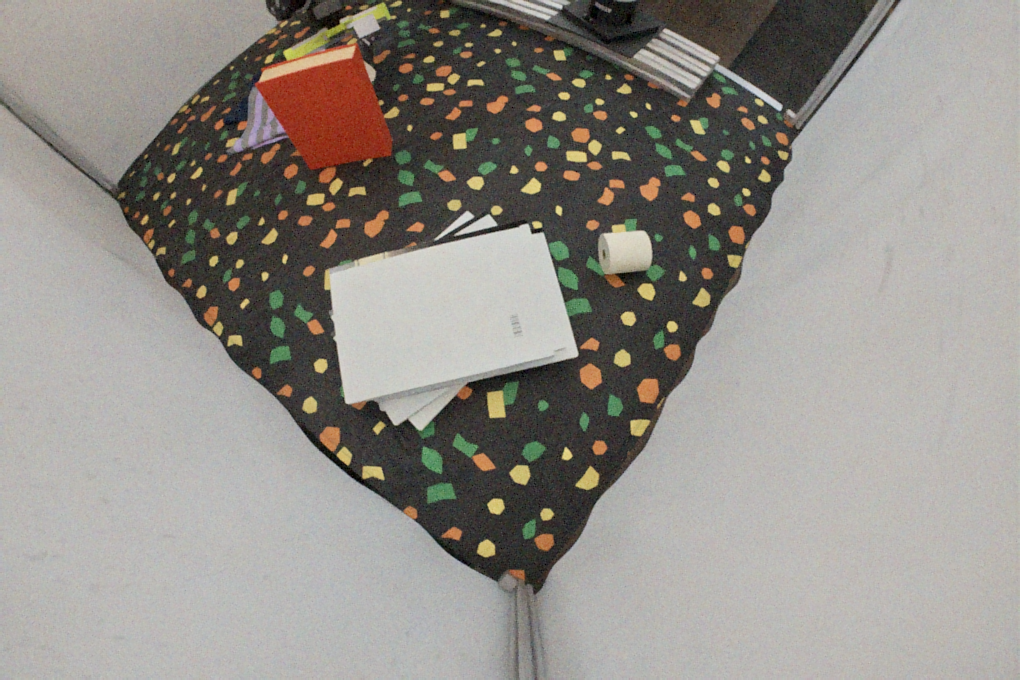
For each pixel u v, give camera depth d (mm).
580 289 541
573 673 229
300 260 551
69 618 60
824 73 1745
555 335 482
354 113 489
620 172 587
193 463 238
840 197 314
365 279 485
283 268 548
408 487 481
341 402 504
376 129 529
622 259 501
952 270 117
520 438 496
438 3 705
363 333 470
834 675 74
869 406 152
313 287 541
